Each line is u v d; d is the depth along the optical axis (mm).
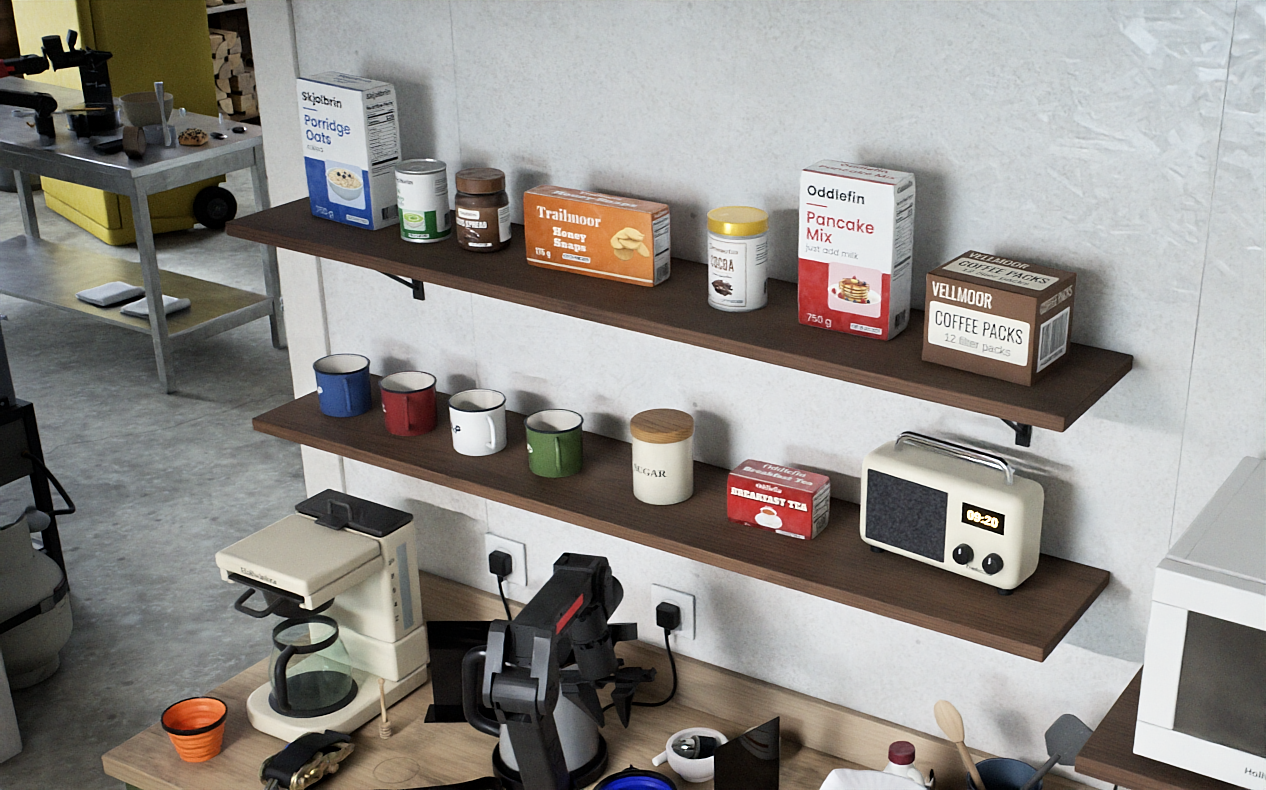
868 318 2246
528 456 2642
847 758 2725
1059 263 2248
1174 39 2065
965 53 2197
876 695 2672
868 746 2695
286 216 2621
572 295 2355
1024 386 2127
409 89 2645
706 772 2628
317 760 2570
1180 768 2010
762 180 2411
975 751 2612
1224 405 2216
